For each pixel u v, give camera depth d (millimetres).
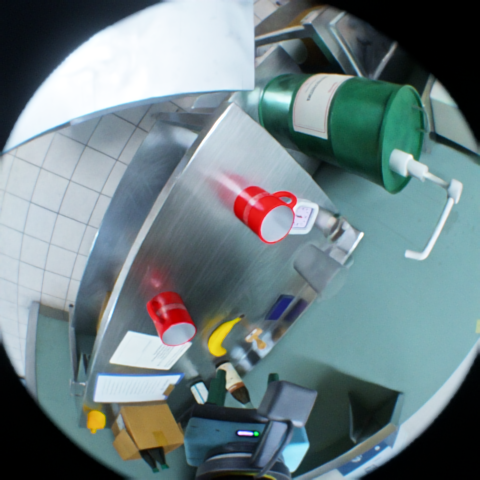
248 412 162
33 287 1013
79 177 930
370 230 713
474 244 425
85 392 521
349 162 476
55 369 827
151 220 392
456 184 284
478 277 394
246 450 111
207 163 381
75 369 876
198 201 413
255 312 715
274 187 486
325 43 435
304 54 733
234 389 692
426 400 391
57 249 1031
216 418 151
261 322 773
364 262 700
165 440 628
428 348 460
